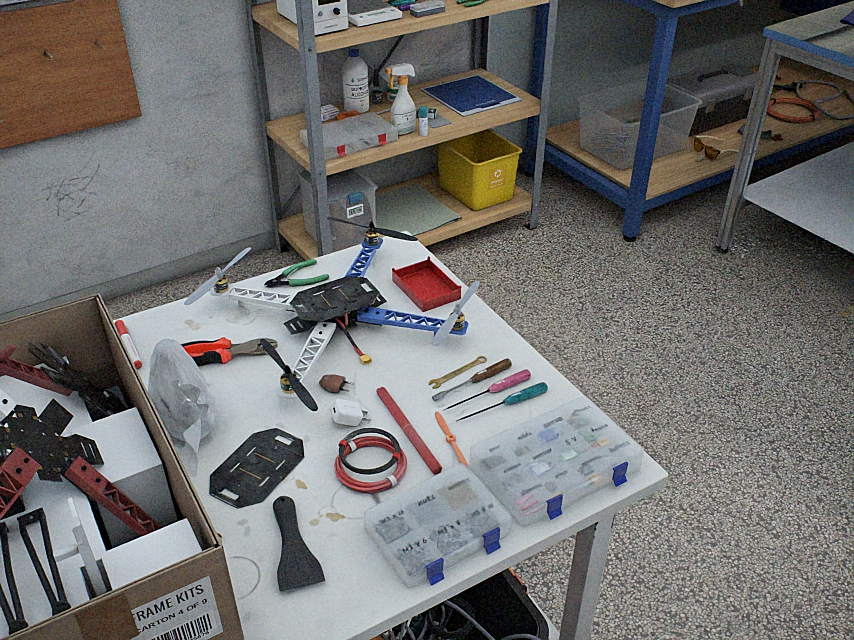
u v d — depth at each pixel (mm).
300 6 2264
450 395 1406
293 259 3076
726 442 2351
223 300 1616
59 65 2377
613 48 3562
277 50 2748
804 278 2975
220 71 2680
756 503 2181
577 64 3498
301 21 2290
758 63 4148
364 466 1282
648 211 3340
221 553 883
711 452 2322
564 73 3484
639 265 3041
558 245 3146
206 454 1302
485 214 3091
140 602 859
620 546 2075
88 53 2403
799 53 2580
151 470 1054
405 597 1102
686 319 2791
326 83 2908
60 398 1174
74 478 981
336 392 1403
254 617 1080
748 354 2650
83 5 2331
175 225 2877
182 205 2852
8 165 2478
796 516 2147
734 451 2324
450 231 3009
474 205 3092
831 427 2397
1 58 2289
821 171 3110
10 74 2321
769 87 2725
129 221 2778
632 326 2762
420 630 1531
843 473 2261
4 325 1178
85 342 1256
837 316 2802
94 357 1277
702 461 2296
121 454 1069
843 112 3641
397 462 1276
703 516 2148
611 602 1952
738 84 3445
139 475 1049
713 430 2388
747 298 2883
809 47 2526
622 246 3140
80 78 2426
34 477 1015
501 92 3004
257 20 2563
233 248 3046
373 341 1518
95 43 2399
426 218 3068
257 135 2868
